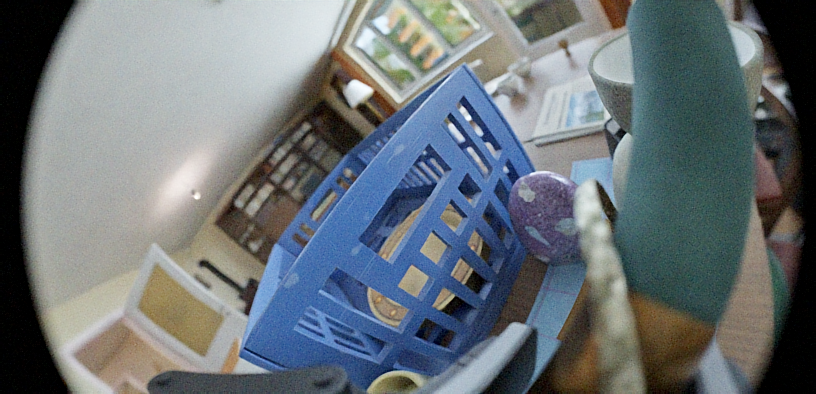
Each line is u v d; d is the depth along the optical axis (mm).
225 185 3214
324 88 4107
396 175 163
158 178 1184
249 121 2478
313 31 1985
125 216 849
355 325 141
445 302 240
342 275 590
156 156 1020
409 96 3137
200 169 1968
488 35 1770
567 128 337
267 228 3672
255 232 3803
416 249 171
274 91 2490
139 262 1268
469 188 419
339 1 1772
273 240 3730
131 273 1104
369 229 641
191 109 1165
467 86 212
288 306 117
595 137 285
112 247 732
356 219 146
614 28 869
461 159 201
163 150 1081
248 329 121
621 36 75
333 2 1708
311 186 4080
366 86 3151
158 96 716
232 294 2987
